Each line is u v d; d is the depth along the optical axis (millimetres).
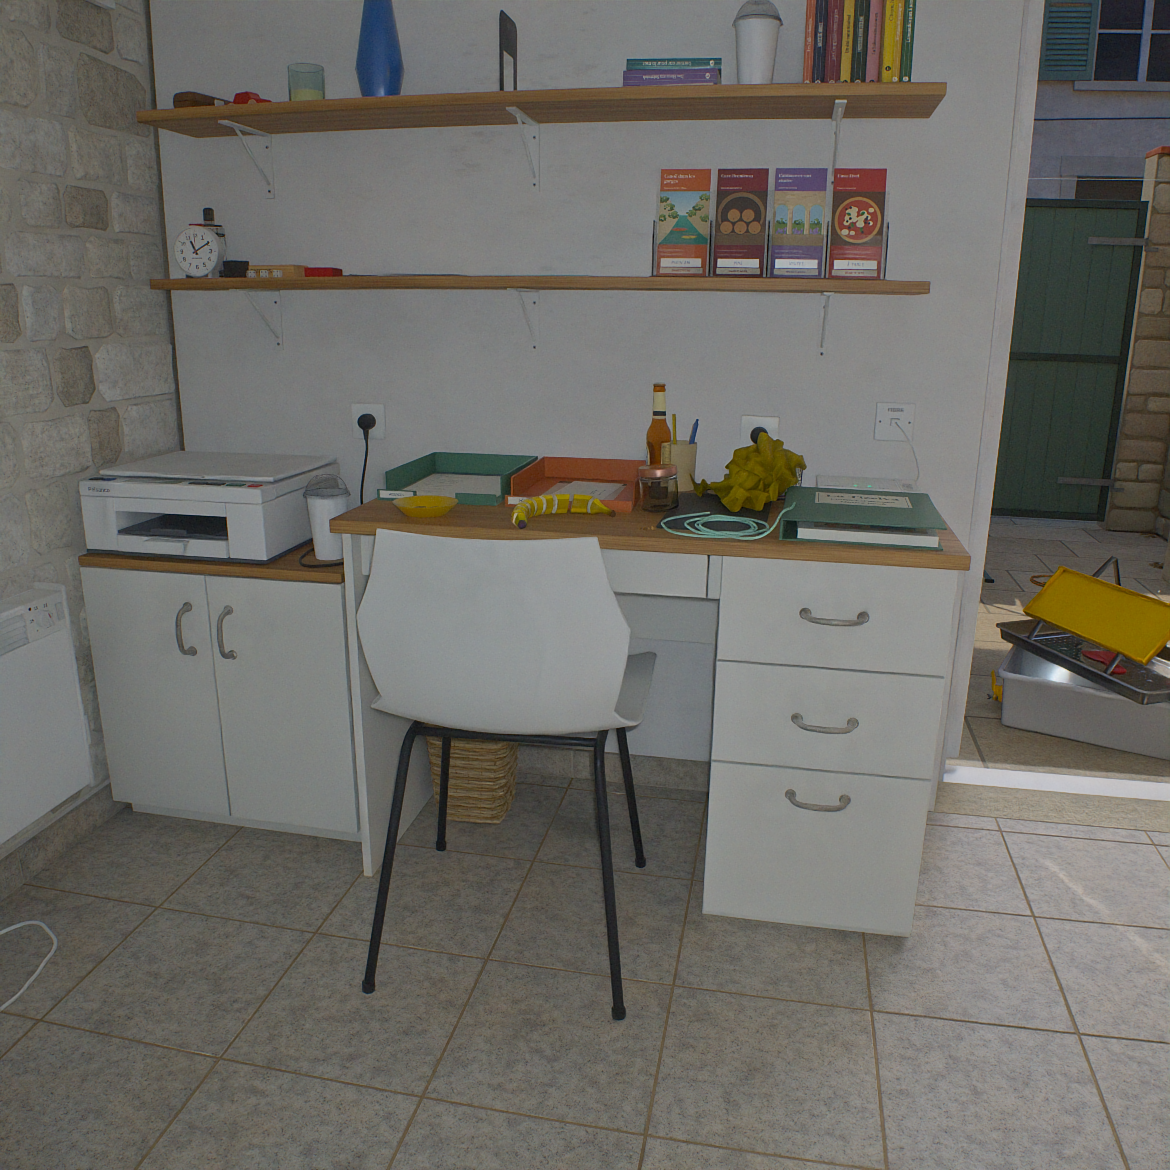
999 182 1878
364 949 1754
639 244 2049
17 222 1816
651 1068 1481
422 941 1780
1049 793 2347
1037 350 5083
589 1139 1348
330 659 1941
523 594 1420
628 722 1550
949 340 1978
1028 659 2984
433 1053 1506
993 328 2103
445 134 2065
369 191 2131
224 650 1942
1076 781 2386
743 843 1793
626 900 1915
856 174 1840
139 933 1779
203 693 2026
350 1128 1358
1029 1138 1342
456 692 1505
